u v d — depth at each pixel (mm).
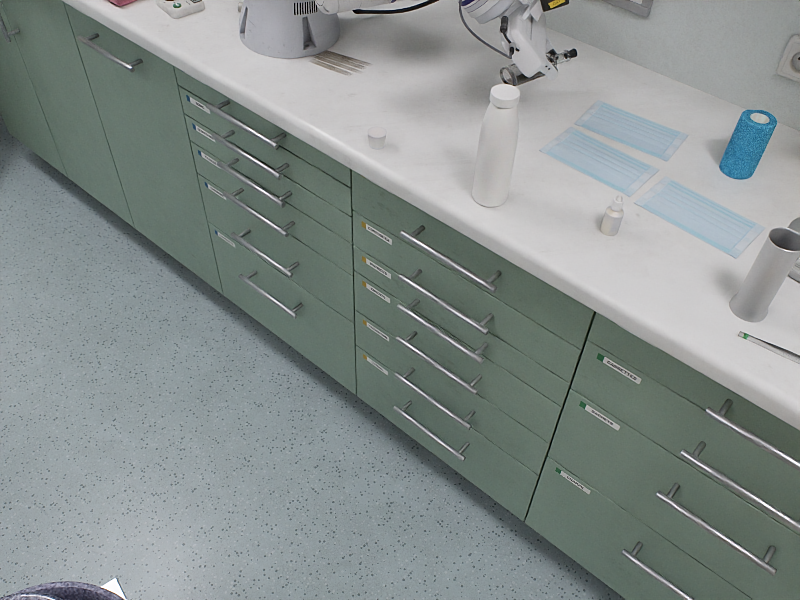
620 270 1063
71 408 1912
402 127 1282
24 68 2071
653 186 1191
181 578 1627
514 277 1178
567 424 1305
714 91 1377
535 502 1532
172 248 2088
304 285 1677
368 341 1623
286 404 1943
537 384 1298
